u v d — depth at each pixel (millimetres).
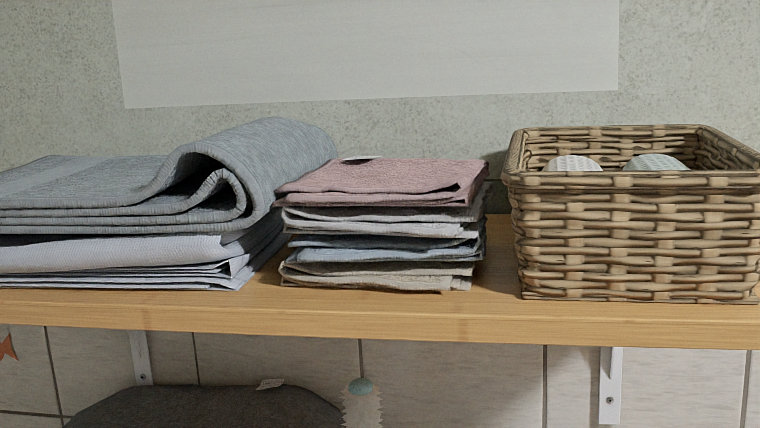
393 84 709
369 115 723
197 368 841
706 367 715
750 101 646
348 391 639
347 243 522
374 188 514
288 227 532
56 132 801
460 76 694
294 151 609
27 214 541
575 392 750
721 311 442
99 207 525
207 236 521
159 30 746
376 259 516
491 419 778
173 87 758
